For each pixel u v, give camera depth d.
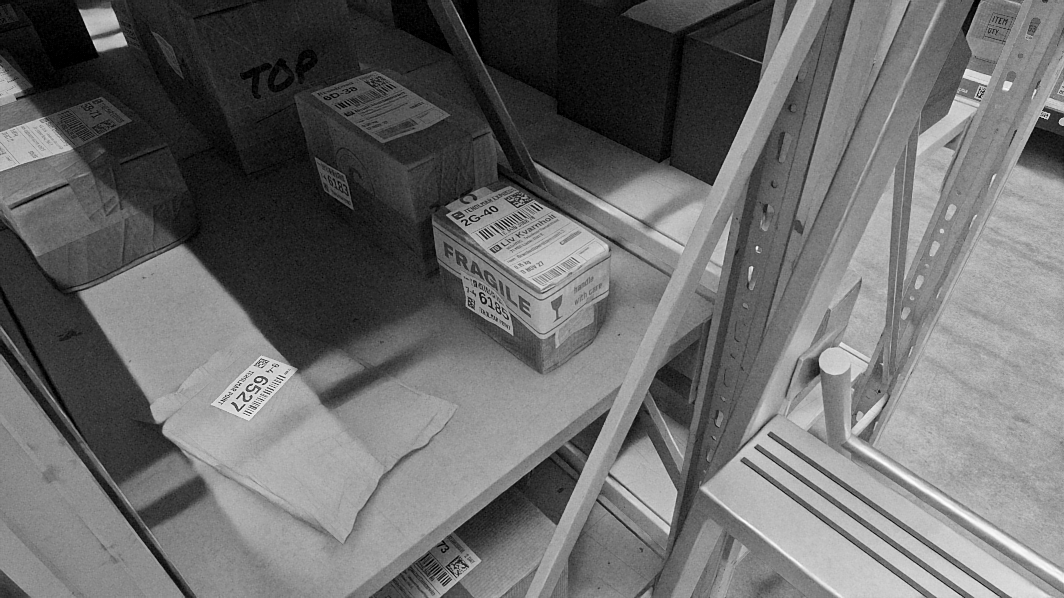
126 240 0.694
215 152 0.872
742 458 0.509
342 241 0.737
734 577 1.161
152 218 0.703
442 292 0.677
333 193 0.744
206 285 0.693
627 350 0.616
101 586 0.241
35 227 0.634
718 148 0.761
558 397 0.581
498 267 0.556
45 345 0.639
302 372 0.585
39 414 0.196
